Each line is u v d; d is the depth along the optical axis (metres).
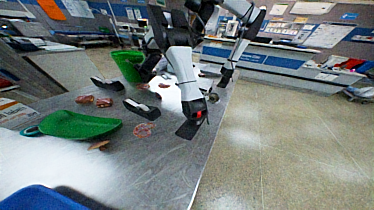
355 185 1.012
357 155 1.295
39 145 0.305
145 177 0.266
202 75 0.853
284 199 0.872
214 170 1.002
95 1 4.164
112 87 0.542
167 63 0.914
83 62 1.317
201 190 0.869
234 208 0.798
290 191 0.922
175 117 0.451
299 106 2.130
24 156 0.278
